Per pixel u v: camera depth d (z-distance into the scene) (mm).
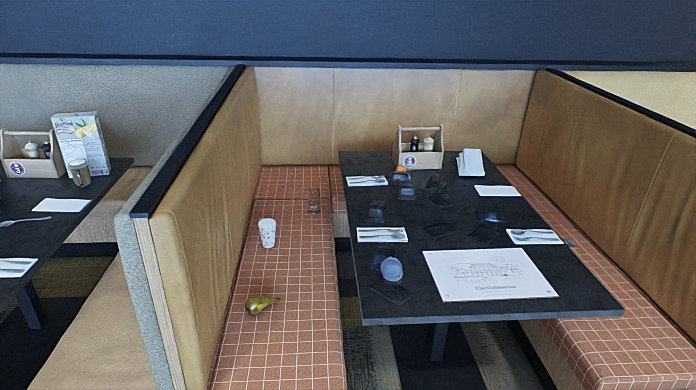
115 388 1473
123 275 1999
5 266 1551
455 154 2613
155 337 1292
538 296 1493
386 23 2792
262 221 2181
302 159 3082
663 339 1739
